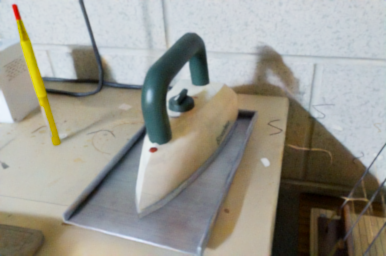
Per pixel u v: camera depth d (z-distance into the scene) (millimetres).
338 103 485
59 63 571
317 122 507
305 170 558
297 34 452
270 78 491
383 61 445
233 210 306
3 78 425
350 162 527
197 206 300
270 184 332
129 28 507
